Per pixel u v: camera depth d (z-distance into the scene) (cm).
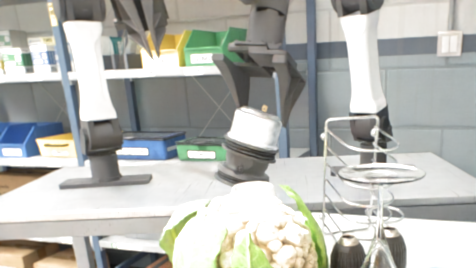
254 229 46.6
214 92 205.6
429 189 92.7
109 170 105.3
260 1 68.3
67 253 232.6
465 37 167.9
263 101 199.7
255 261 44.4
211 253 45.0
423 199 87.7
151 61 165.9
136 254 227.2
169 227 51.7
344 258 51.5
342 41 181.8
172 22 201.8
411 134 184.6
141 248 191.8
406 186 95.6
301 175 109.0
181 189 100.5
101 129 100.7
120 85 219.7
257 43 65.7
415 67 176.6
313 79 183.8
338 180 102.8
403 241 54.2
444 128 180.2
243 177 71.2
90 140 99.6
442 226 73.4
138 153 182.3
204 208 46.9
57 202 94.1
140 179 106.9
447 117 178.3
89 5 93.9
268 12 68.1
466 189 91.6
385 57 178.7
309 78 184.1
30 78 182.3
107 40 176.2
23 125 213.8
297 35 186.5
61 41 172.5
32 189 105.9
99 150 104.4
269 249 46.2
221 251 46.6
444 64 173.0
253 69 72.9
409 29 173.0
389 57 178.2
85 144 100.9
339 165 118.2
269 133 70.7
